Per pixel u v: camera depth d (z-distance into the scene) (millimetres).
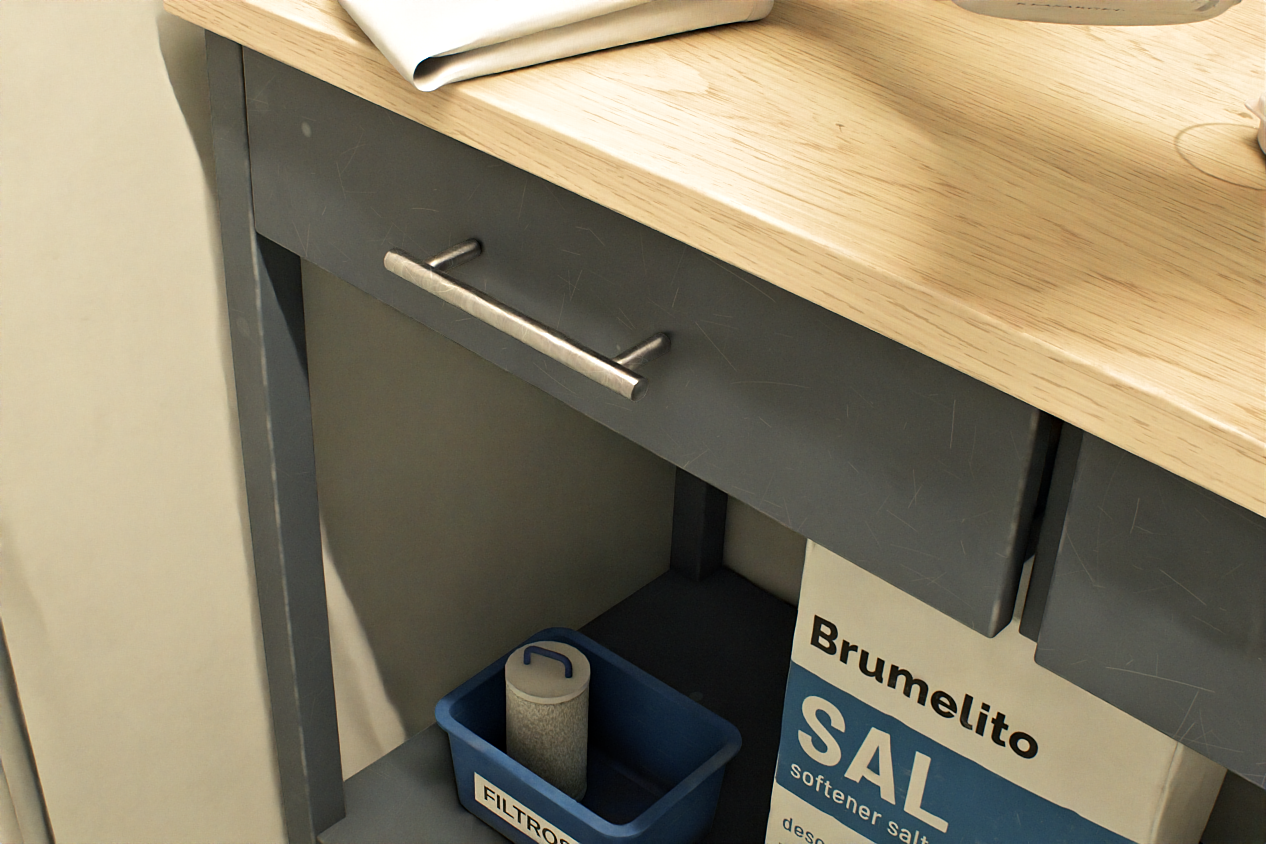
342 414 1264
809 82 834
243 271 1066
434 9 825
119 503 1136
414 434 1332
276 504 1153
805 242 704
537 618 1556
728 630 1551
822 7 921
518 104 802
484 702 1350
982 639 991
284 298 1083
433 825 1345
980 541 730
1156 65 875
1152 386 615
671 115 796
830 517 788
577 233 834
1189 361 630
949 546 743
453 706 1321
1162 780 944
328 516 1296
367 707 1425
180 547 1194
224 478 1200
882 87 832
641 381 785
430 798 1370
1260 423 597
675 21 861
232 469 1203
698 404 821
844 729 1090
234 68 987
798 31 890
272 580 1199
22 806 1066
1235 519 633
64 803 1205
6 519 1069
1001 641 983
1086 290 672
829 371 754
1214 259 698
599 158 770
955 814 1054
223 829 1349
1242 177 766
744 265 734
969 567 740
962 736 1023
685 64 847
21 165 976
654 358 814
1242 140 800
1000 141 785
